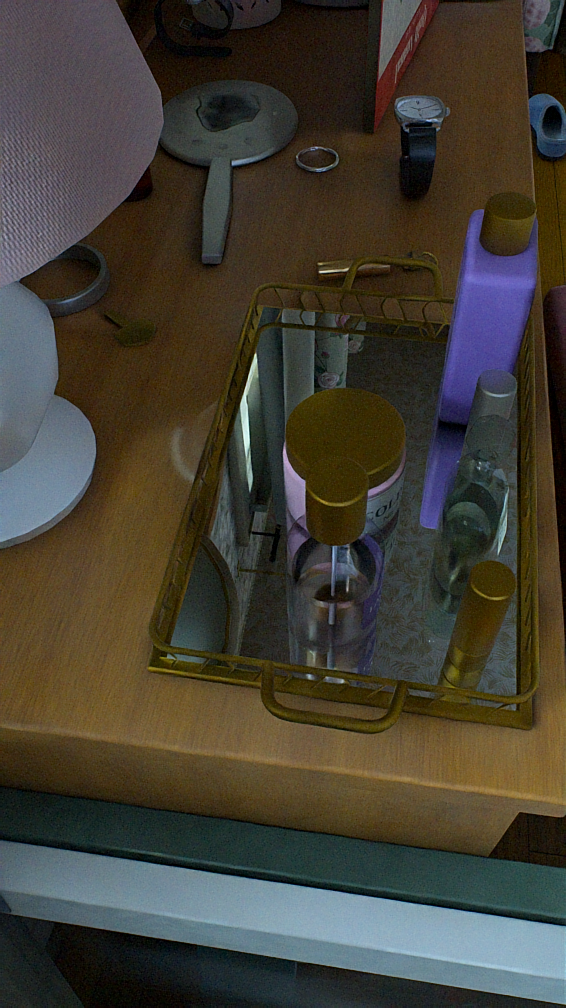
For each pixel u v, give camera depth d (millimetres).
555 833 1033
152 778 438
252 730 363
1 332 357
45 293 557
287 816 459
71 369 509
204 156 645
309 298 547
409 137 576
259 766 359
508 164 642
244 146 651
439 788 348
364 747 357
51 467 432
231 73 748
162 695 374
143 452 466
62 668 383
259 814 464
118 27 277
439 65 748
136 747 363
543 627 391
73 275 568
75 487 436
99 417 483
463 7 824
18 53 229
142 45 783
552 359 956
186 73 750
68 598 407
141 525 434
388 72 672
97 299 549
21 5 228
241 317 536
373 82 641
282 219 604
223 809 466
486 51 763
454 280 555
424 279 556
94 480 454
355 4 824
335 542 319
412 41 740
